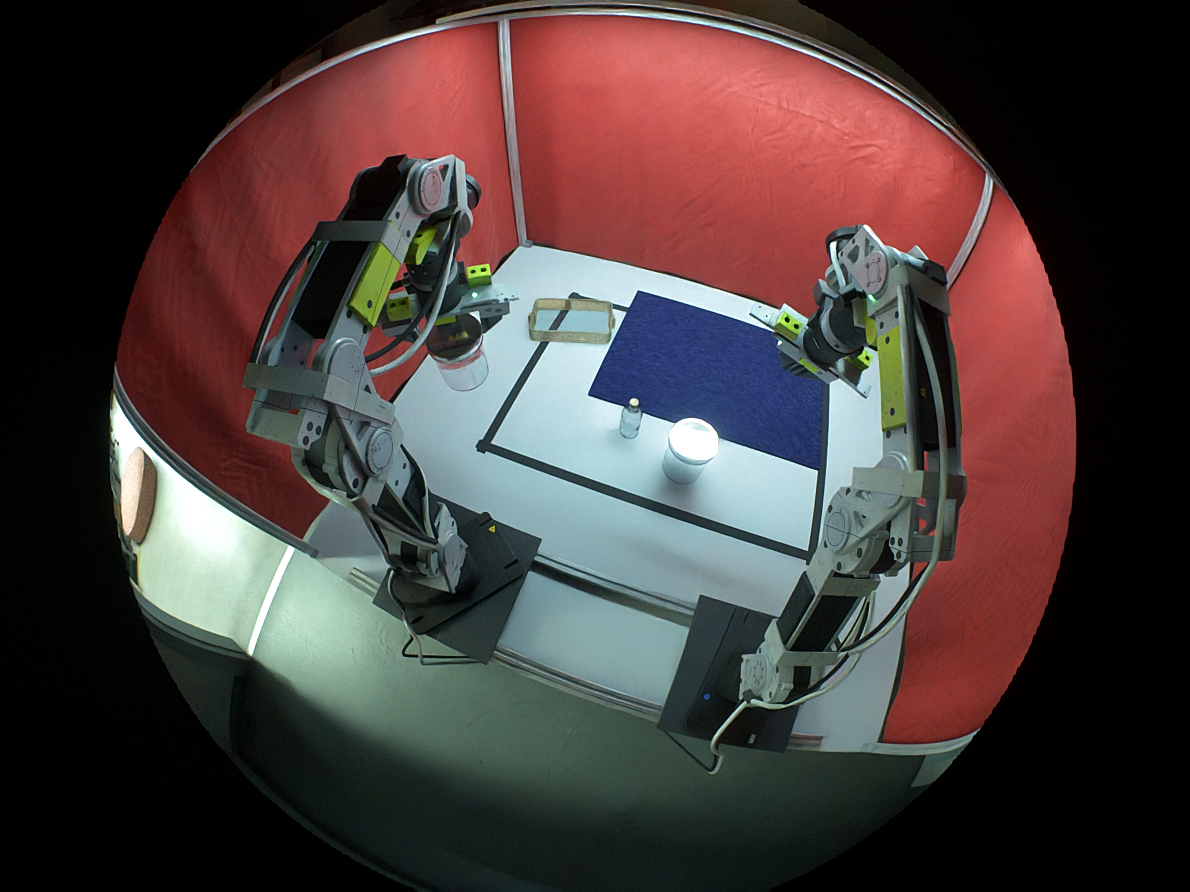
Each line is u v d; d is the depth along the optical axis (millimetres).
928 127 391
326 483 287
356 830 818
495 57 613
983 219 459
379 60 365
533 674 561
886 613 593
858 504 294
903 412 246
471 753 1133
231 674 1041
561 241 1081
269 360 230
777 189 737
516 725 1203
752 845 881
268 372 219
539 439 778
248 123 222
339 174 454
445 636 562
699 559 661
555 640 590
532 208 1024
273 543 1493
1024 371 385
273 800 572
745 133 650
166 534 1409
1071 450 199
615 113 710
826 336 401
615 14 467
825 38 476
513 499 713
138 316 194
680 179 812
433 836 900
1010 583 322
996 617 328
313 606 1369
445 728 1176
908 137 455
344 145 430
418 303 463
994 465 458
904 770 923
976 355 560
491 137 781
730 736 477
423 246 334
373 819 890
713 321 954
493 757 1131
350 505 298
